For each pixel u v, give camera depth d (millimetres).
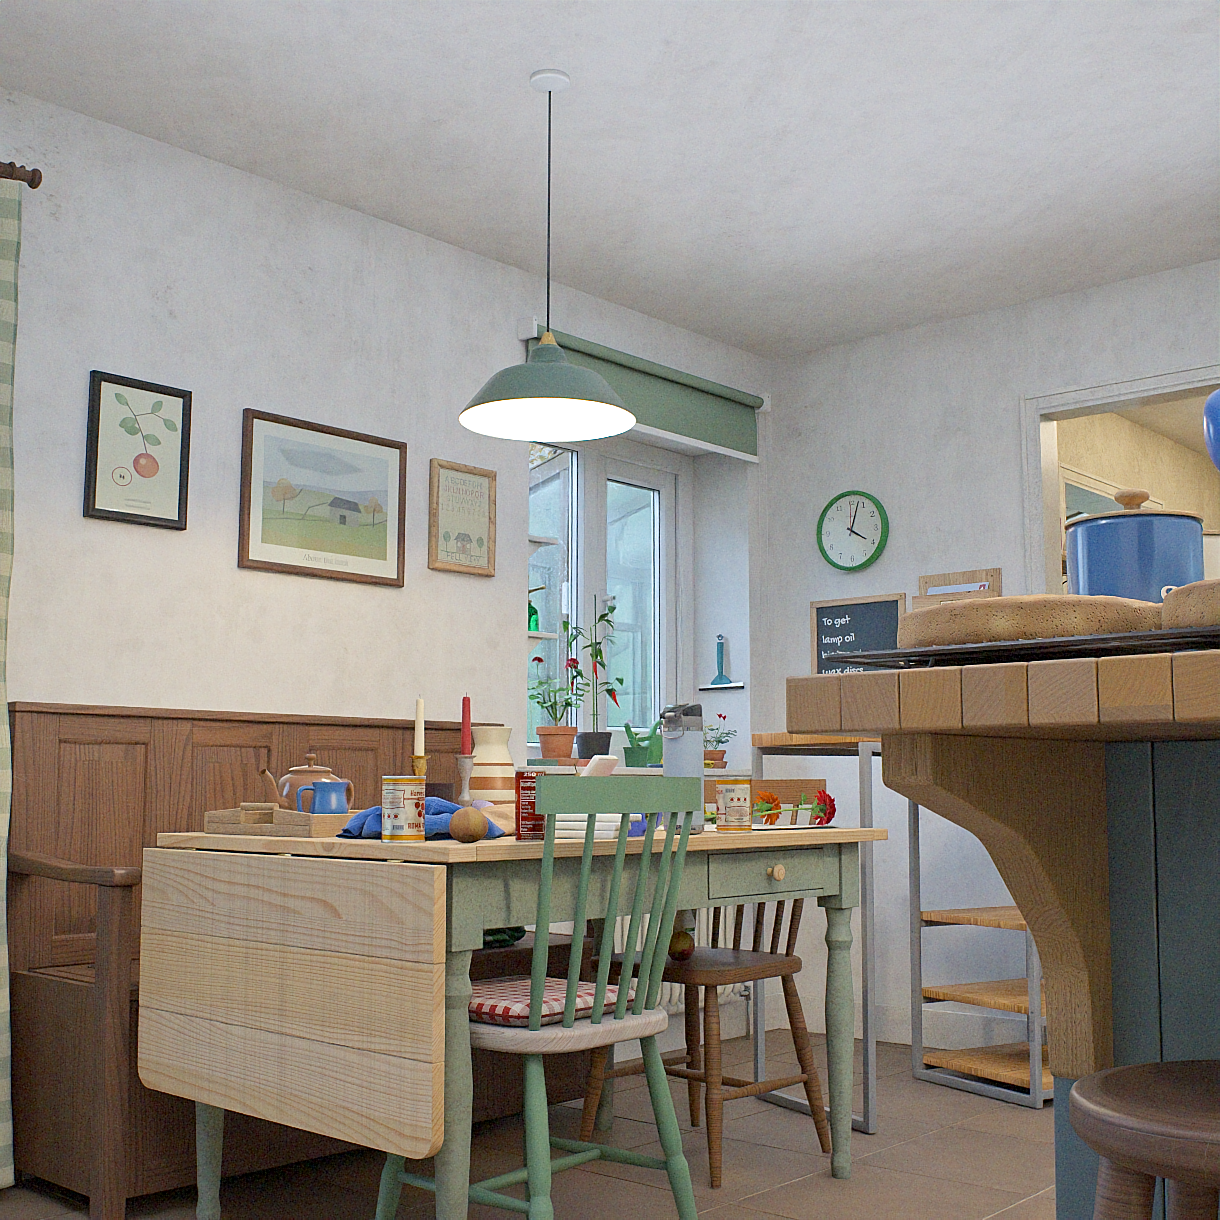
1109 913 1189
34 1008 2997
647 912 2720
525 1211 2317
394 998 2313
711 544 5356
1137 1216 884
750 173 3768
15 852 3095
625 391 4756
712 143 3590
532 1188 2306
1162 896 1163
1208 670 824
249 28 3026
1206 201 3917
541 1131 2331
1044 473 4679
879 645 5012
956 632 999
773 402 5411
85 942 3214
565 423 3327
